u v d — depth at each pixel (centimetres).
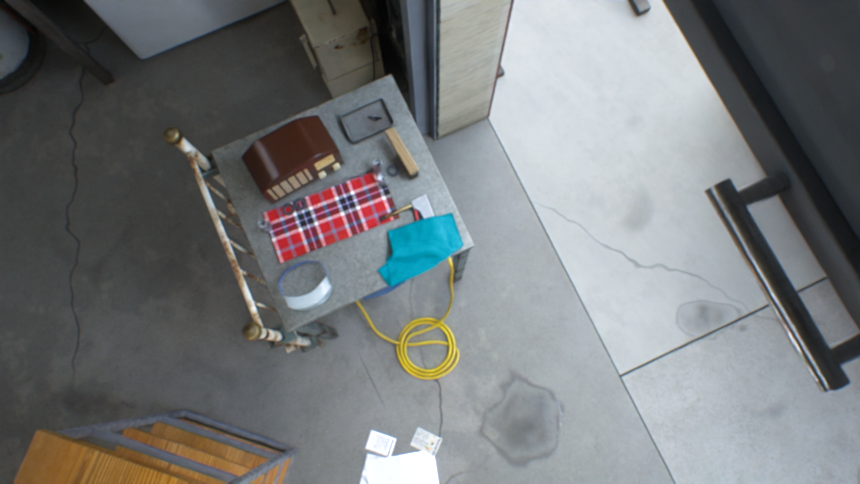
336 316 268.9
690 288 269.8
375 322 268.2
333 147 186.0
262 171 182.4
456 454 257.4
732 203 51.7
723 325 266.8
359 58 255.4
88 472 163.6
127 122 287.0
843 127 47.5
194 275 273.0
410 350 265.8
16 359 266.8
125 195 280.3
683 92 287.2
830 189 51.0
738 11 52.3
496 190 279.1
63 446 164.9
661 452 256.9
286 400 262.3
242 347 266.7
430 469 256.2
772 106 52.7
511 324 267.5
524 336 266.5
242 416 261.2
